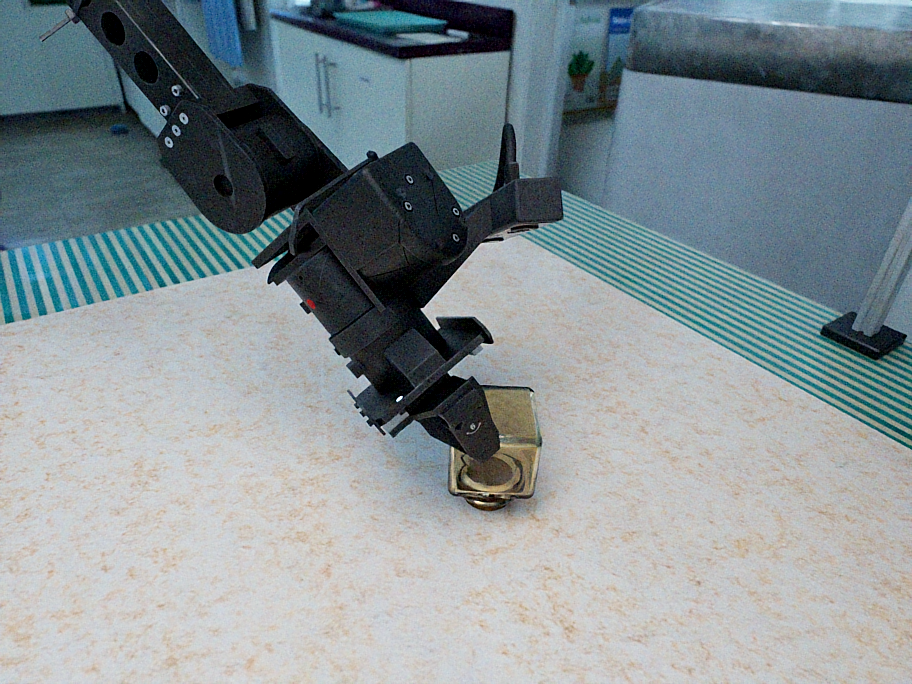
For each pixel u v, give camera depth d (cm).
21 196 300.7
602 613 38.5
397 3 200.0
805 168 135.9
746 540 43.5
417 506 45.1
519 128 172.5
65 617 37.1
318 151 40.0
